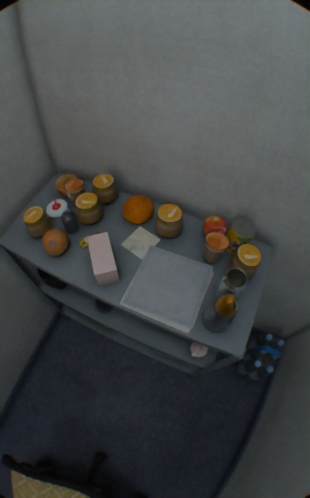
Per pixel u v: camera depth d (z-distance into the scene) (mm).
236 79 444
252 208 745
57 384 1309
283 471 602
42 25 438
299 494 415
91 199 783
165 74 503
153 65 491
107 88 595
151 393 1307
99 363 1396
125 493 940
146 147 733
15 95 621
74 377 1341
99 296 708
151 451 1110
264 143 549
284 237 773
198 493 937
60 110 723
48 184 951
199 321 672
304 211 650
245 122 527
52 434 1129
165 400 1285
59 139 849
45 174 967
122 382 1339
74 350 1431
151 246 793
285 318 1200
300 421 748
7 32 425
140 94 580
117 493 937
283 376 1159
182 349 1008
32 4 368
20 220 854
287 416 873
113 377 1354
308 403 776
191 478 1002
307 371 935
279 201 671
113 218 855
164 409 1255
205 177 733
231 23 329
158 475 1019
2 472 906
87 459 1060
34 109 735
